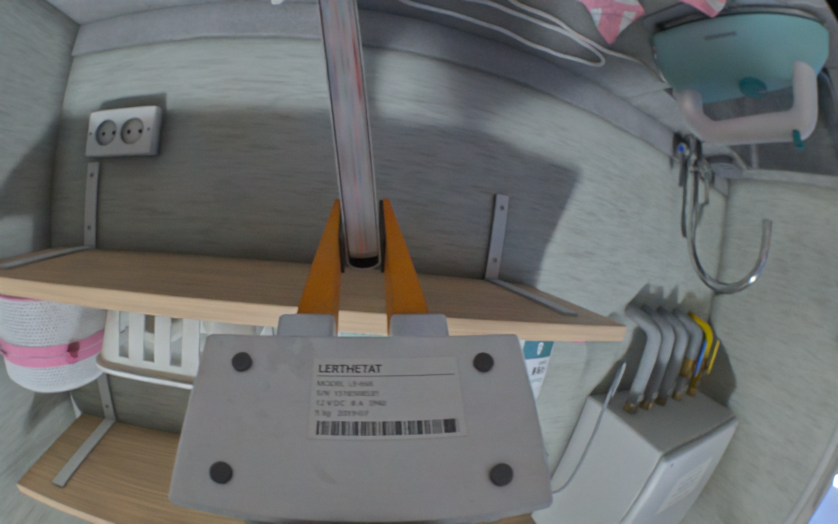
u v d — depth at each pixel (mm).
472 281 461
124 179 415
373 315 256
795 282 281
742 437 384
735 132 160
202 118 409
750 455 335
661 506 374
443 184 458
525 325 271
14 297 246
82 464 367
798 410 214
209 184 430
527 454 74
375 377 92
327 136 431
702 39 145
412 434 80
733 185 479
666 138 452
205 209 437
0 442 277
